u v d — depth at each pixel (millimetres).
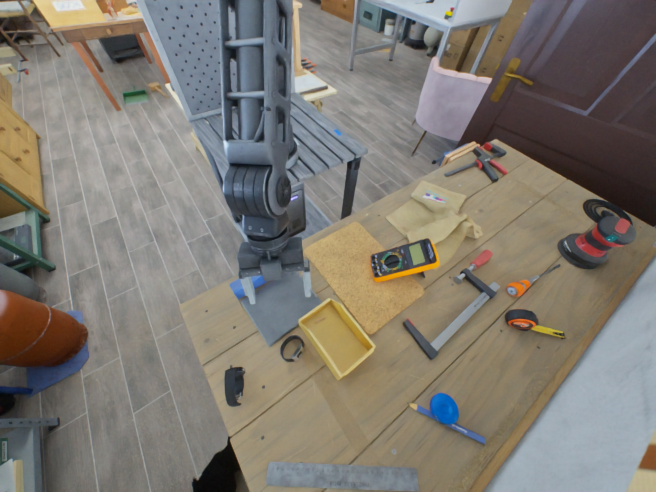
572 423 487
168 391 1226
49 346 1143
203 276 1589
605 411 455
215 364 585
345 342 624
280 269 408
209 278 1583
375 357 609
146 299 1486
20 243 1493
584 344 681
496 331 659
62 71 3127
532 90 1109
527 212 919
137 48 3480
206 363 588
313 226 1657
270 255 407
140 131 2463
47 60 3289
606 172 1090
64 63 3260
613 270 787
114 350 1320
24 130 2124
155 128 2504
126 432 1128
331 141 1058
